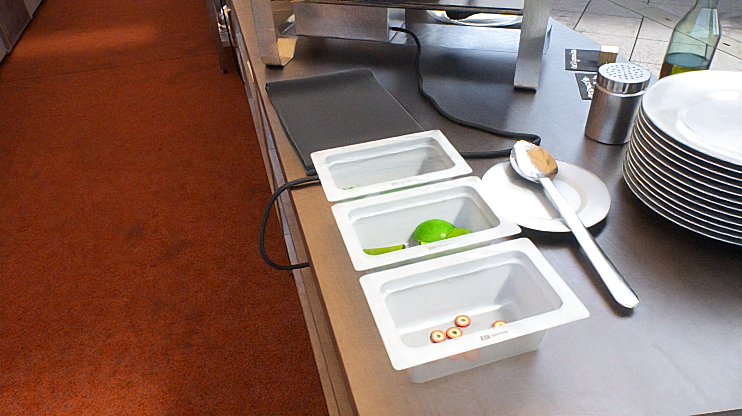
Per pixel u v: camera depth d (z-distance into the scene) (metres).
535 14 0.843
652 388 0.465
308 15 1.067
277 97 0.930
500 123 0.846
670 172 0.598
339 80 0.967
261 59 1.044
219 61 3.171
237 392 1.477
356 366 0.494
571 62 1.021
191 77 3.197
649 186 0.635
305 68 1.046
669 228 0.631
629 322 0.523
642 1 4.034
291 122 0.856
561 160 0.727
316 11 1.057
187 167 2.404
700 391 0.461
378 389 0.474
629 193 0.688
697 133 0.610
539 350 0.501
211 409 1.439
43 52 3.610
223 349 1.595
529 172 0.711
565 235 0.628
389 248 0.577
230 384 1.498
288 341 1.610
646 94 0.658
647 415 0.445
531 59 0.887
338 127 0.842
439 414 0.453
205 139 2.599
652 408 0.450
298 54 1.105
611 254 0.600
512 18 1.193
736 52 3.212
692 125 0.624
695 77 0.694
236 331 1.648
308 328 1.398
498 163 0.755
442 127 0.842
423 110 0.890
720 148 0.567
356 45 1.134
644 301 0.544
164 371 1.541
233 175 2.339
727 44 3.320
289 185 0.722
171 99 2.967
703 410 0.447
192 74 3.232
